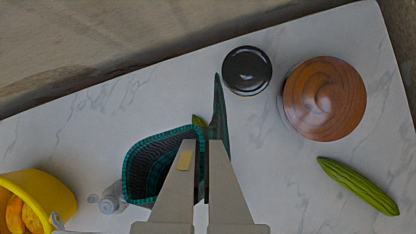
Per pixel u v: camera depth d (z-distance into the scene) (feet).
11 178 1.829
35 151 2.195
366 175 2.032
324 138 1.714
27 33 1.180
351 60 1.998
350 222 2.057
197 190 0.474
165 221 0.406
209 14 1.752
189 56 2.075
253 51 1.875
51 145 2.183
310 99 1.679
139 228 0.386
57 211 1.877
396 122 1.997
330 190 2.055
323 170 2.052
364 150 2.024
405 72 2.156
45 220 1.663
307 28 2.008
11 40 1.185
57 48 1.483
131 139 2.135
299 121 1.711
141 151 0.609
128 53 2.046
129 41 1.785
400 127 1.996
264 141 2.070
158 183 0.711
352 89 1.669
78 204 2.193
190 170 0.489
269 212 2.094
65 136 2.171
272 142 2.067
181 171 0.487
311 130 1.708
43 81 2.004
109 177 2.163
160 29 1.748
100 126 2.147
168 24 1.703
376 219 2.042
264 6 1.919
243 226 0.391
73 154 2.173
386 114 1.999
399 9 1.973
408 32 1.960
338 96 1.599
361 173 2.033
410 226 2.026
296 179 2.068
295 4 2.085
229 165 0.500
